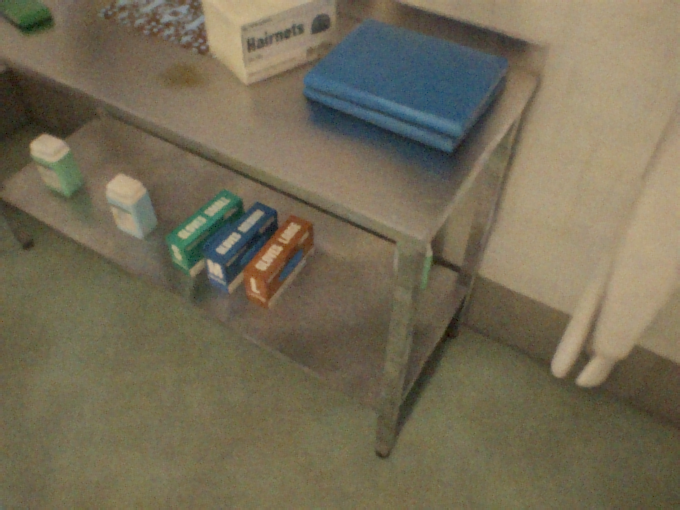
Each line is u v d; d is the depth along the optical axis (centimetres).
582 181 127.5
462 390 167.6
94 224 173.4
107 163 190.3
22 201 179.1
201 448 156.2
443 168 98.2
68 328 179.5
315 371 143.3
